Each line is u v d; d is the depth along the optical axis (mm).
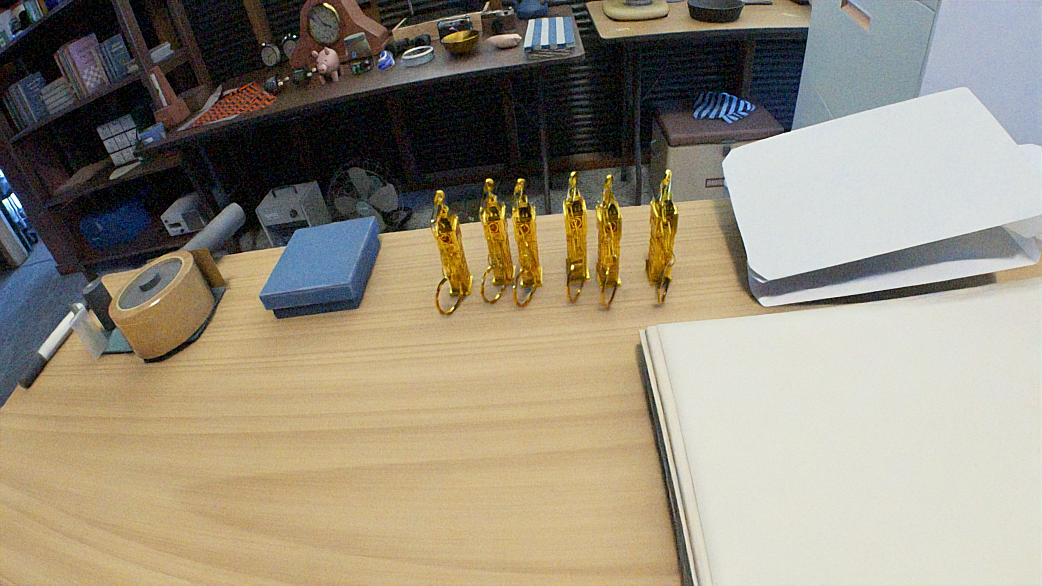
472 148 2365
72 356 422
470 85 2159
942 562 156
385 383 332
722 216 413
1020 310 236
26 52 1859
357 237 425
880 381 229
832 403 227
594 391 299
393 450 290
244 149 2404
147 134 1480
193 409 340
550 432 283
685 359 267
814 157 346
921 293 305
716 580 180
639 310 345
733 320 282
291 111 1378
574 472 261
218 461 300
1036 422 182
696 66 2029
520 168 2326
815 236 306
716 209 422
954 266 272
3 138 1788
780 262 309
